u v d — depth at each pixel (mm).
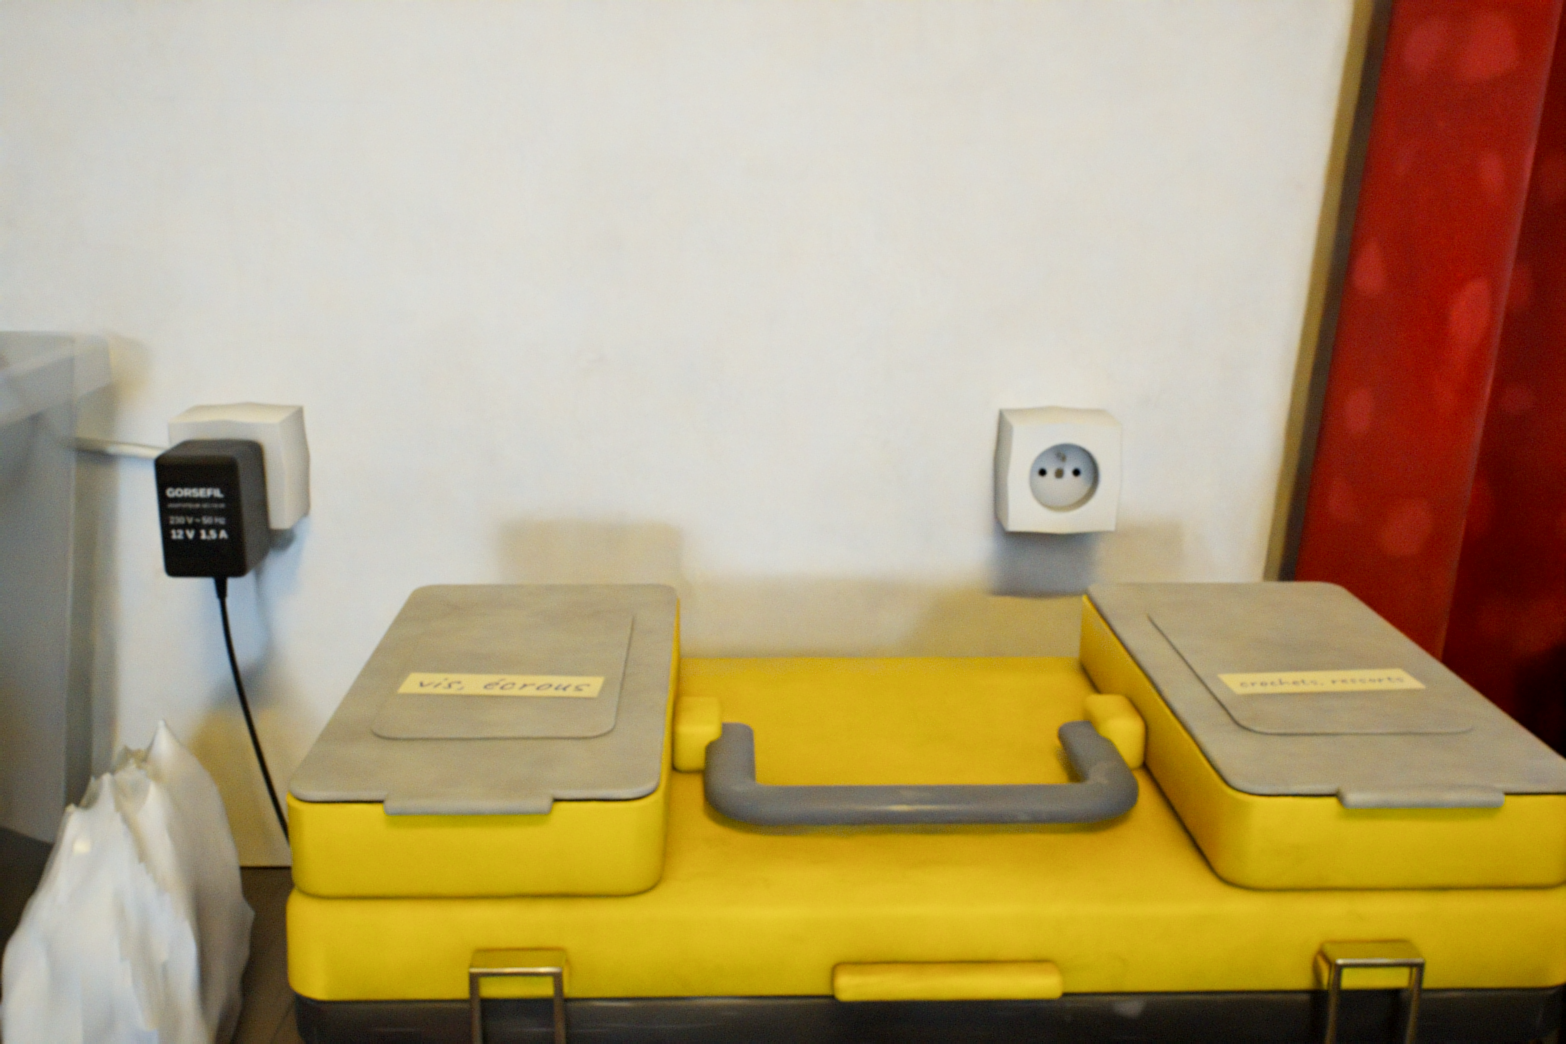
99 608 906
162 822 681
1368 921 474
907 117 839
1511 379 823
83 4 818
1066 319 869
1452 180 753
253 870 946
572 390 876
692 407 879
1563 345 789
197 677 918
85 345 865
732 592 909
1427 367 777
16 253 851
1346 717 519
